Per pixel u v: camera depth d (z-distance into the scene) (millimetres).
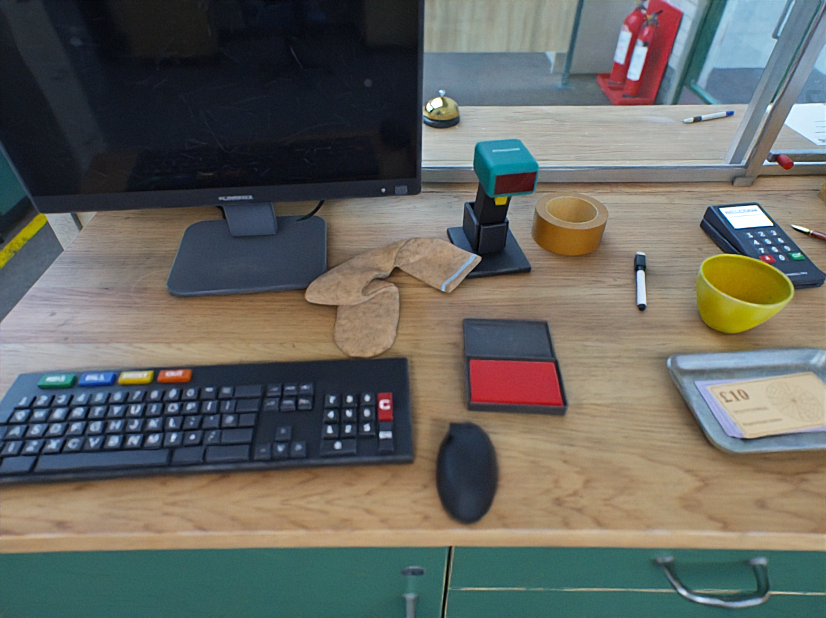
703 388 595
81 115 611
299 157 675
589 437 551
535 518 485
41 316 688
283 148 665
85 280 744
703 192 938
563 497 500
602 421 566
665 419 569
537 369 603
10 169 2534
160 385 580
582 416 571
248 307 702
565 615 688
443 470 493
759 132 907
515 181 643
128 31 559
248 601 650
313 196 717
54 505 494
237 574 596
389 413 546
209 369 597
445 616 690
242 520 482
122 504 494
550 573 599
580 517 486
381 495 501
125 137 633
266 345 649
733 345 653
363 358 633
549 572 597
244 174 682
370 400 558
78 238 822
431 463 526
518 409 567
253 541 485
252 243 790
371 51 599
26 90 587
